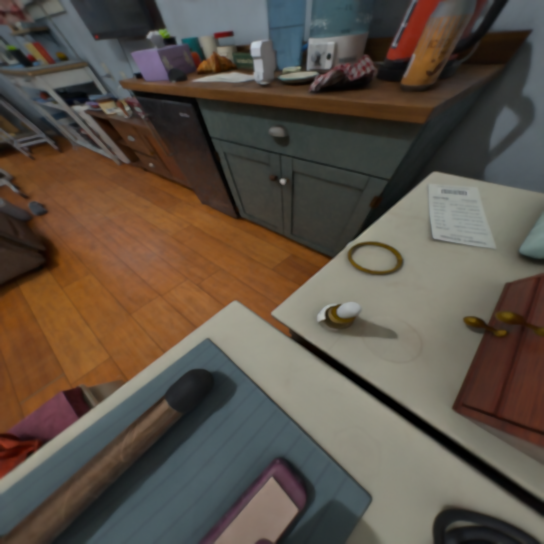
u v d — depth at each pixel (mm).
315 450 148
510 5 434
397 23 542
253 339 207
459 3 293
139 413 171
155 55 667
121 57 1309
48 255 1350
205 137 819
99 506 139
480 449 144
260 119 594
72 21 1304
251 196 1023
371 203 603
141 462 152
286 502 124
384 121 415
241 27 767
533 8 422
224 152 845
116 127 1416
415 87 388
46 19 1451
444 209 307
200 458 151
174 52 712
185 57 759
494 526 120
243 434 157
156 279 1145
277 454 148
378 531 125
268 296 1017
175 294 1070
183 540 127
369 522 128
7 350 948
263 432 157
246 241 1281
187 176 1257
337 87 467
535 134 558
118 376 836
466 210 301
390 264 251
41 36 1684
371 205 609
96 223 1538
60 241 1435
